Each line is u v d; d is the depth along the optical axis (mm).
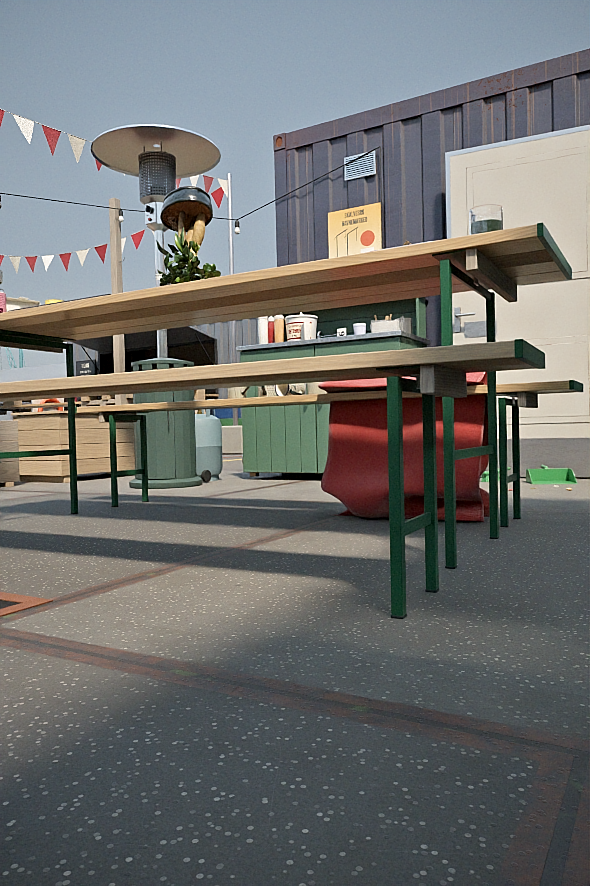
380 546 1879
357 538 2025
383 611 1213
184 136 4004
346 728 743
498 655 967
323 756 681
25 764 679
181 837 550
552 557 1666
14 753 703
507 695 823
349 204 4760
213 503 3113
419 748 693
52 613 1253
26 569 1674
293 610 1234
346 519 2454
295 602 1291
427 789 614
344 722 758
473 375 2237
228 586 1438
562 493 3185
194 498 3369
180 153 4278
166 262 2275
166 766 668
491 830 550
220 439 4562
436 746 696
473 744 699
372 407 2457
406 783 625
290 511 2736
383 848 530
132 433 5287
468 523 2281
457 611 1201
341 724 753
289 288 1897
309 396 2514
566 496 3050
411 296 2056
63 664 973
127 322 2410
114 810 592
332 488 2434
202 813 584
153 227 4142
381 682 875
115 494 3061
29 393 1633
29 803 607
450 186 4256
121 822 574
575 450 3995
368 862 513
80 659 993
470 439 2259
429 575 1343
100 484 4468
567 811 574
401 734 725
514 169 4087
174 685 882
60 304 2162
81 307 2116
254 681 889
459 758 670
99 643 1067
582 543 1850
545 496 3072
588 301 3942
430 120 4450
